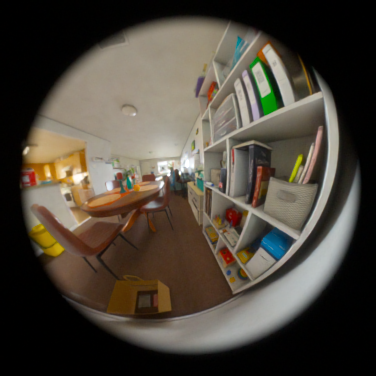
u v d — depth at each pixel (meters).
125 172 0.897
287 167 0.260
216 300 0.230
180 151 5.429
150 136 2.332
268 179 0.251
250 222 0.284
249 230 0.305
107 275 0.276
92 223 0.883
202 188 1.106
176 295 0.282
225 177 0.462
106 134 1.333
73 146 0.946
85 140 0.879
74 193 1.194
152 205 1.037
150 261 0.563
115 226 0.509
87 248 0.180
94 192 1.280
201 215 1.128
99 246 0.264
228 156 0.388
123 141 2.133
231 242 0.412
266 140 0.294
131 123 1.326
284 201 0.146
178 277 0.434
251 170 0.270
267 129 0.193
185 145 3.787
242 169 0.377
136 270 0.432
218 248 0.587
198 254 0.679
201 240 0.878
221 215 0.723
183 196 2.468
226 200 0.689
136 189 0.786
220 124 0.397
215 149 0.645
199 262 0.583
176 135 2.591
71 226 0.518
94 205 0.377
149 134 2.163
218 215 0.712
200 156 1.771
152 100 0.849
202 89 0.478
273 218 0.177
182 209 1.740
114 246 0.621
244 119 0.228
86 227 0.730
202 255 0.662
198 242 0.850
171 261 0.595
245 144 0.277
